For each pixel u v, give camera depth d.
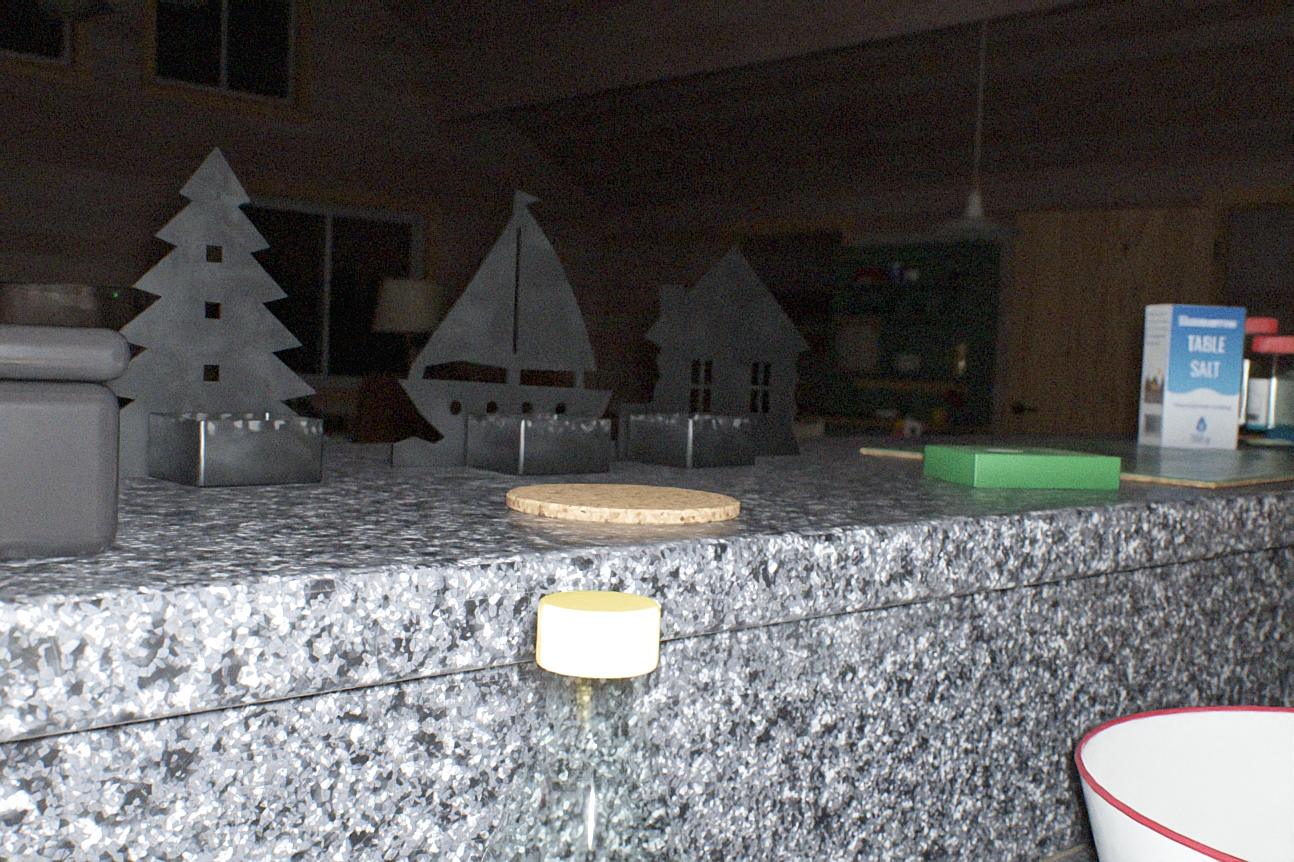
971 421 7.074
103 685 0.340
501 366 0.750
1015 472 0.751
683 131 8.163
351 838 0.431
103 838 0.377
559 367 0.776
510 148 9.057
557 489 0.582
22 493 0.372
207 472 0.581
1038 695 0.706
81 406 0.380
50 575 0.360
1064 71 6.192
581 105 8.410
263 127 7.863
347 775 0.428
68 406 0.378
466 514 0.529
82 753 0.371
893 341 7.544
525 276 0.756
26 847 0.363
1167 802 0.620
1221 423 1.256
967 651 0.659
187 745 0.392
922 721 0.637
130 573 0.368
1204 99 5.968
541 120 8.820
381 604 0.393
